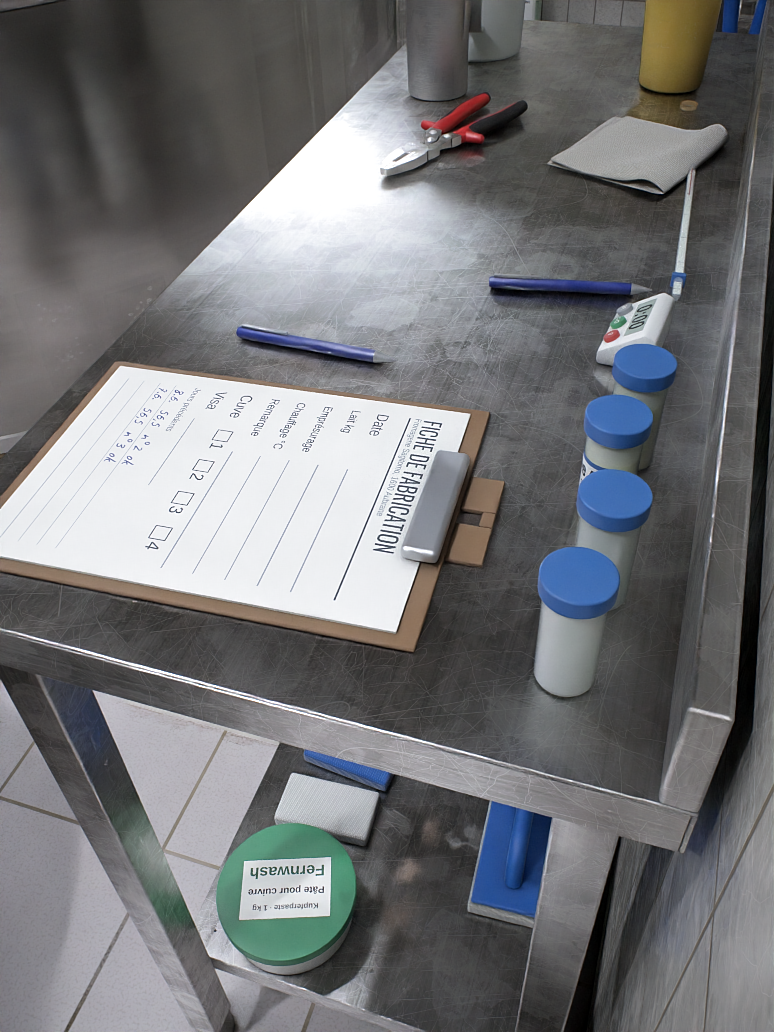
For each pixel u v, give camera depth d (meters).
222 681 0.513
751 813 0.380
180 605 0.552
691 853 0.537
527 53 1.268
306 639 0.533
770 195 0.751
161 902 0.914
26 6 1.568
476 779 0.488
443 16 1.079
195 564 0.572
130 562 0.576
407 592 0.550
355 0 2.140
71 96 1.692
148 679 0.529
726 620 0.431
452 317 0.780
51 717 0.677
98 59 1.683
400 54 1.282
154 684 0.531
